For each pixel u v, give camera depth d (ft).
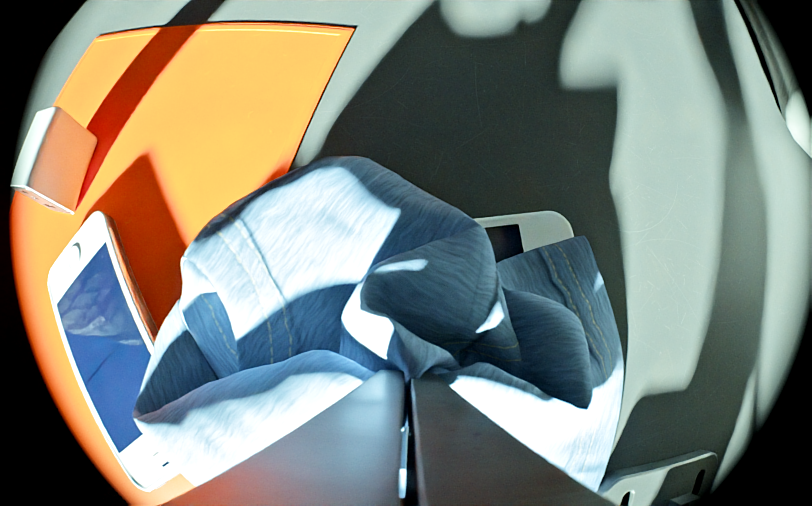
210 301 0.363
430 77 0.538
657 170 0.497
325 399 0.283
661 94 0.552
